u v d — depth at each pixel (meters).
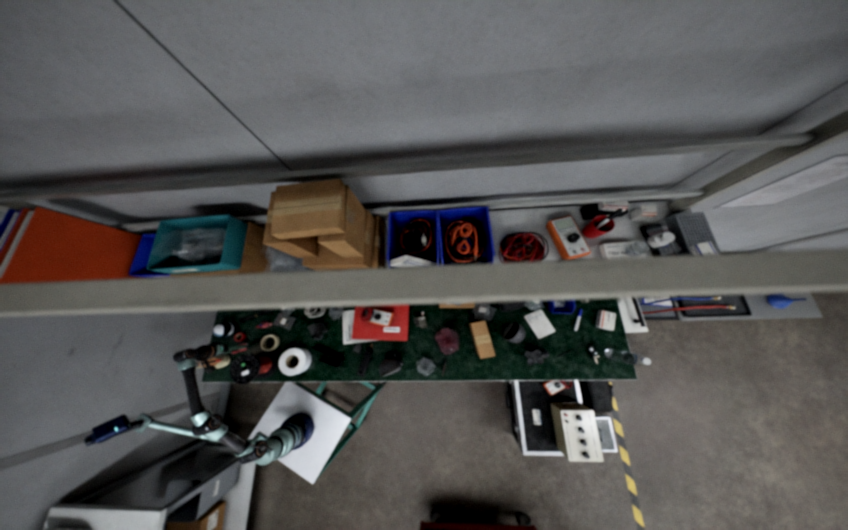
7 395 1.031
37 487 1.094
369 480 1.789
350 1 0.332
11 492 1.029
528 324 1.258
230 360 1.336
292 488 1.815
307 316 1.370
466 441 1.808
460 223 0.857
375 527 1.706
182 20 0.348
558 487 1.683
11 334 1.048
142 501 1.457
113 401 1.354
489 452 1.776
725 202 0.956
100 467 1.291
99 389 1.302
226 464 1.598
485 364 1.221
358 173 0.609
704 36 0.385
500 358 1.223
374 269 0.234
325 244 0.612
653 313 1.874
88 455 1.251
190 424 1.746
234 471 1.641
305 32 0.366
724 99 0.498
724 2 0.343
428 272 0.229
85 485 1.236
